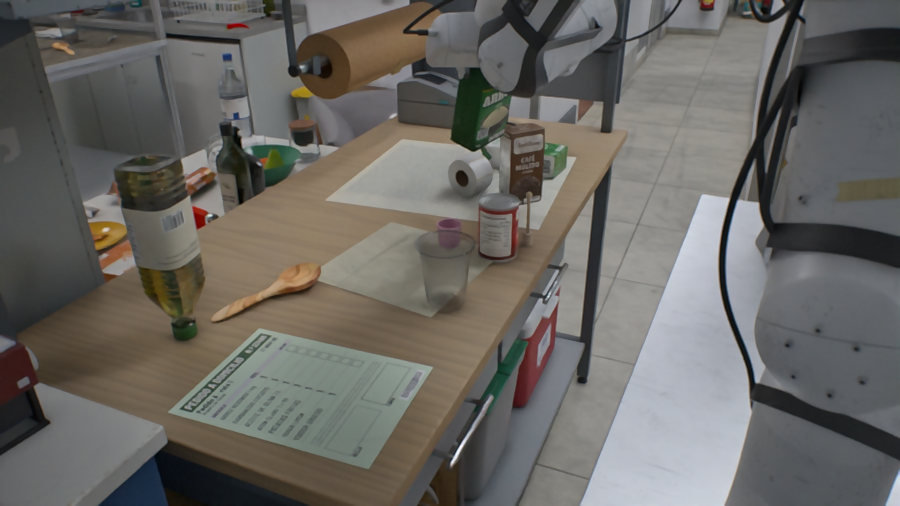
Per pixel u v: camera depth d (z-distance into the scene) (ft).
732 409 2.800
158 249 3.098
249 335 3.471
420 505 4.029
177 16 12.849
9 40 2.337
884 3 1.232
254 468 2.662
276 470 2.651
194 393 3.063
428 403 2.993
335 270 4.062
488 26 2.508
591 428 7.068
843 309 1.266
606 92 6.196
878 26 1.250
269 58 12.131
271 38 12.084
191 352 3.345
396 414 2.926
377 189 5.186
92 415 2.457
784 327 1.344
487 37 2.510
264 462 2.689
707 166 13.829
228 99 7.333
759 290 3.636
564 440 6.916
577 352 7.303
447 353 3.319
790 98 1.369
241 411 2.952
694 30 26.644
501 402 5.332
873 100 1.292
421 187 5.214
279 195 5.100
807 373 1.329
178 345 3.398
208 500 3.215
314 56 4.476
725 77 20.502
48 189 3.711
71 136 14.197
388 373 3.178
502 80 2.548
